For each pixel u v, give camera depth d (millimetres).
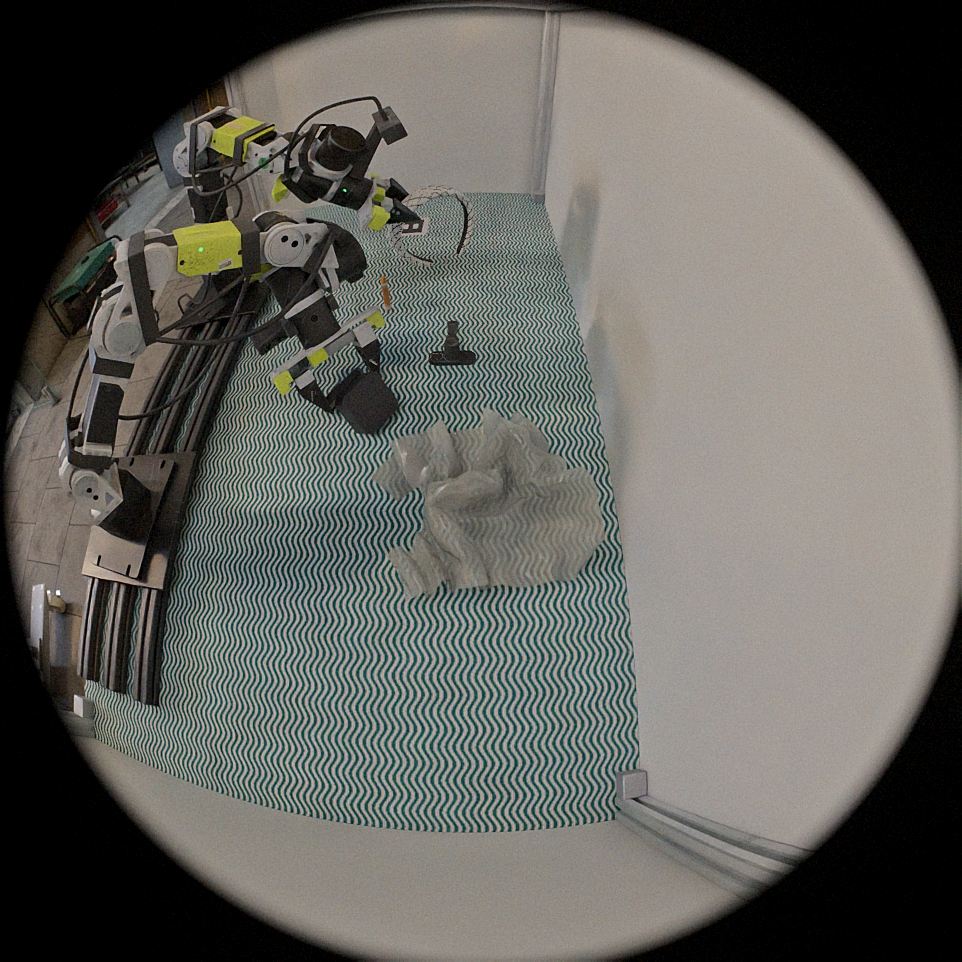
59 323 1749
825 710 147
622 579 495
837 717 137
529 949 121
